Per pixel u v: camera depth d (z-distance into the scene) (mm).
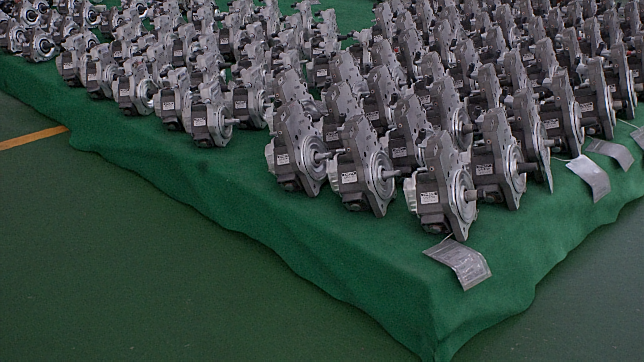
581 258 1583
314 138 1588
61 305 1456
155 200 1900
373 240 1399
